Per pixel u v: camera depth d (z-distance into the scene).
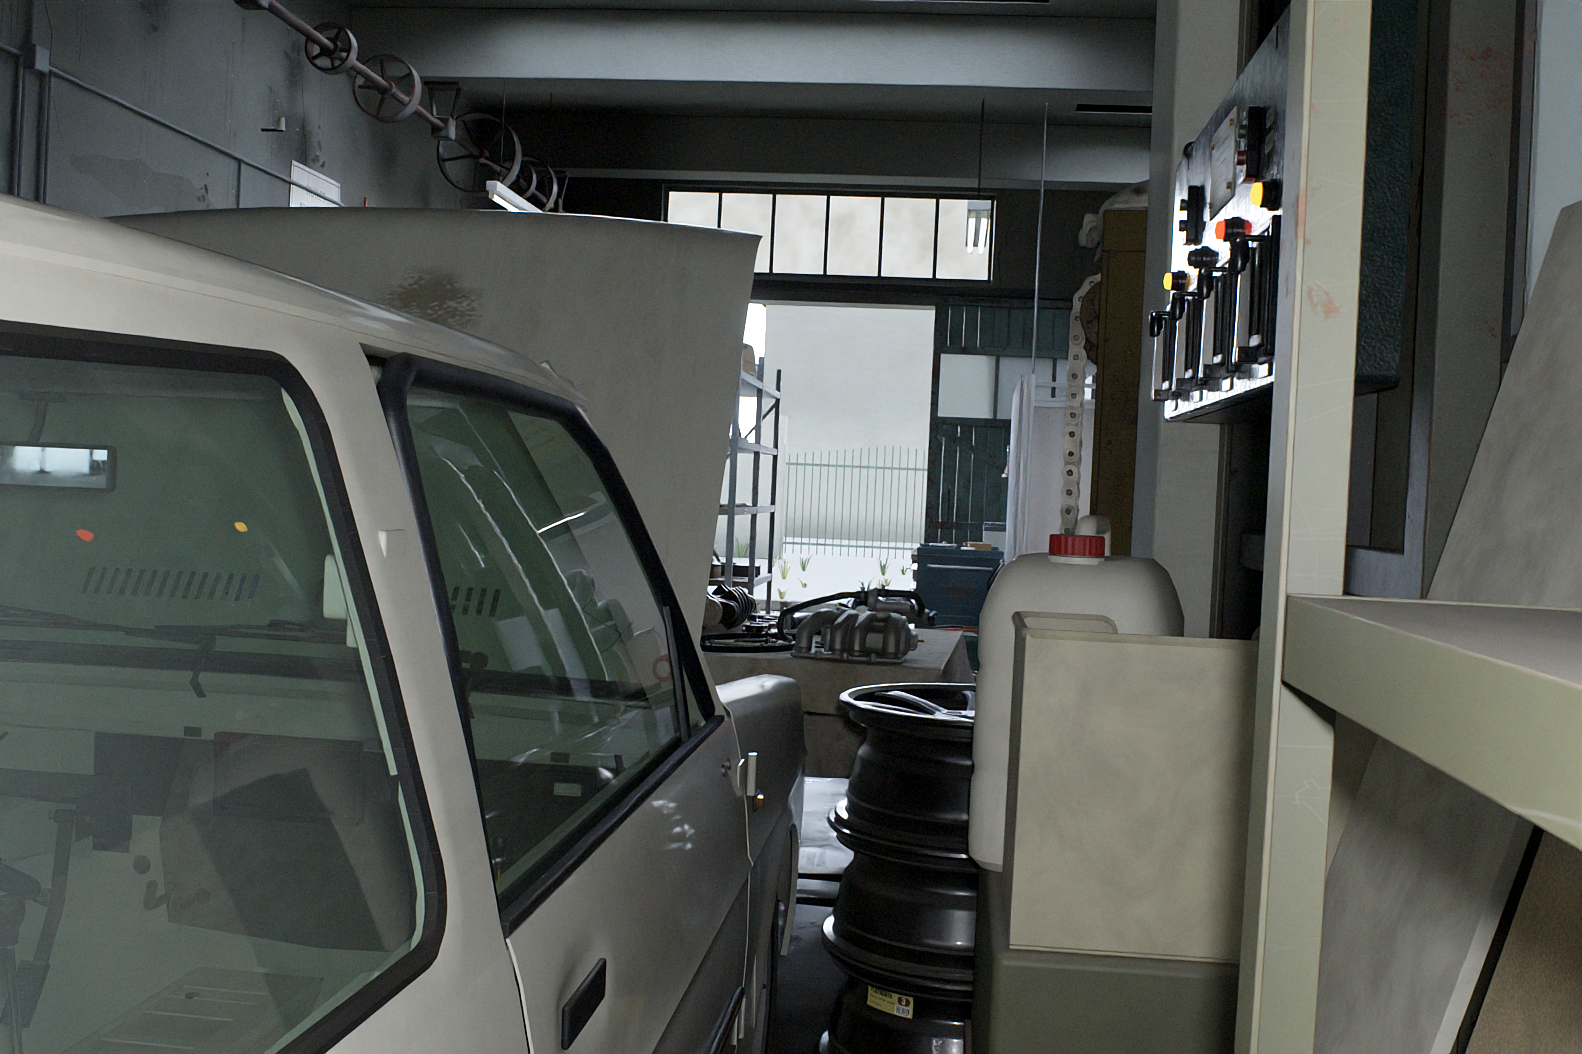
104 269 0.766
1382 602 0.567
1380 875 1.222
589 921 1.324
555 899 1.248
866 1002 2.239
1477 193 1.516
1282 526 0.560
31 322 0.695
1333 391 0.582
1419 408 1.566
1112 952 1.447
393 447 1.109
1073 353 3.558
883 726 2.195
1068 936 1.450
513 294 2.818
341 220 2.955
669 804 1.725
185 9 6.517
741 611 4.634
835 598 4.014
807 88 8.140
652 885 1.578
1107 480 3.312
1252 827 0.584
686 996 1.722
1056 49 7.905
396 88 7.549
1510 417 1.271
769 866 2.513
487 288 2.829
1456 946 1.053
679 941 1.692
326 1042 0.799
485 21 8.200
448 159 9.048
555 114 10.559
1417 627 0.449
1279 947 0.589
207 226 2.973
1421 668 0.397
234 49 6.982
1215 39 2.733
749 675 3.898
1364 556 1.836
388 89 7.507
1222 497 2.692
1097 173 10.204
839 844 5.301
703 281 2.826
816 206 11.650
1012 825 1.511
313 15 7.808
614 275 2.838
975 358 11.377
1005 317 11.338
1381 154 1.621
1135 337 3.295
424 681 1.057
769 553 10.479
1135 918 1.443
